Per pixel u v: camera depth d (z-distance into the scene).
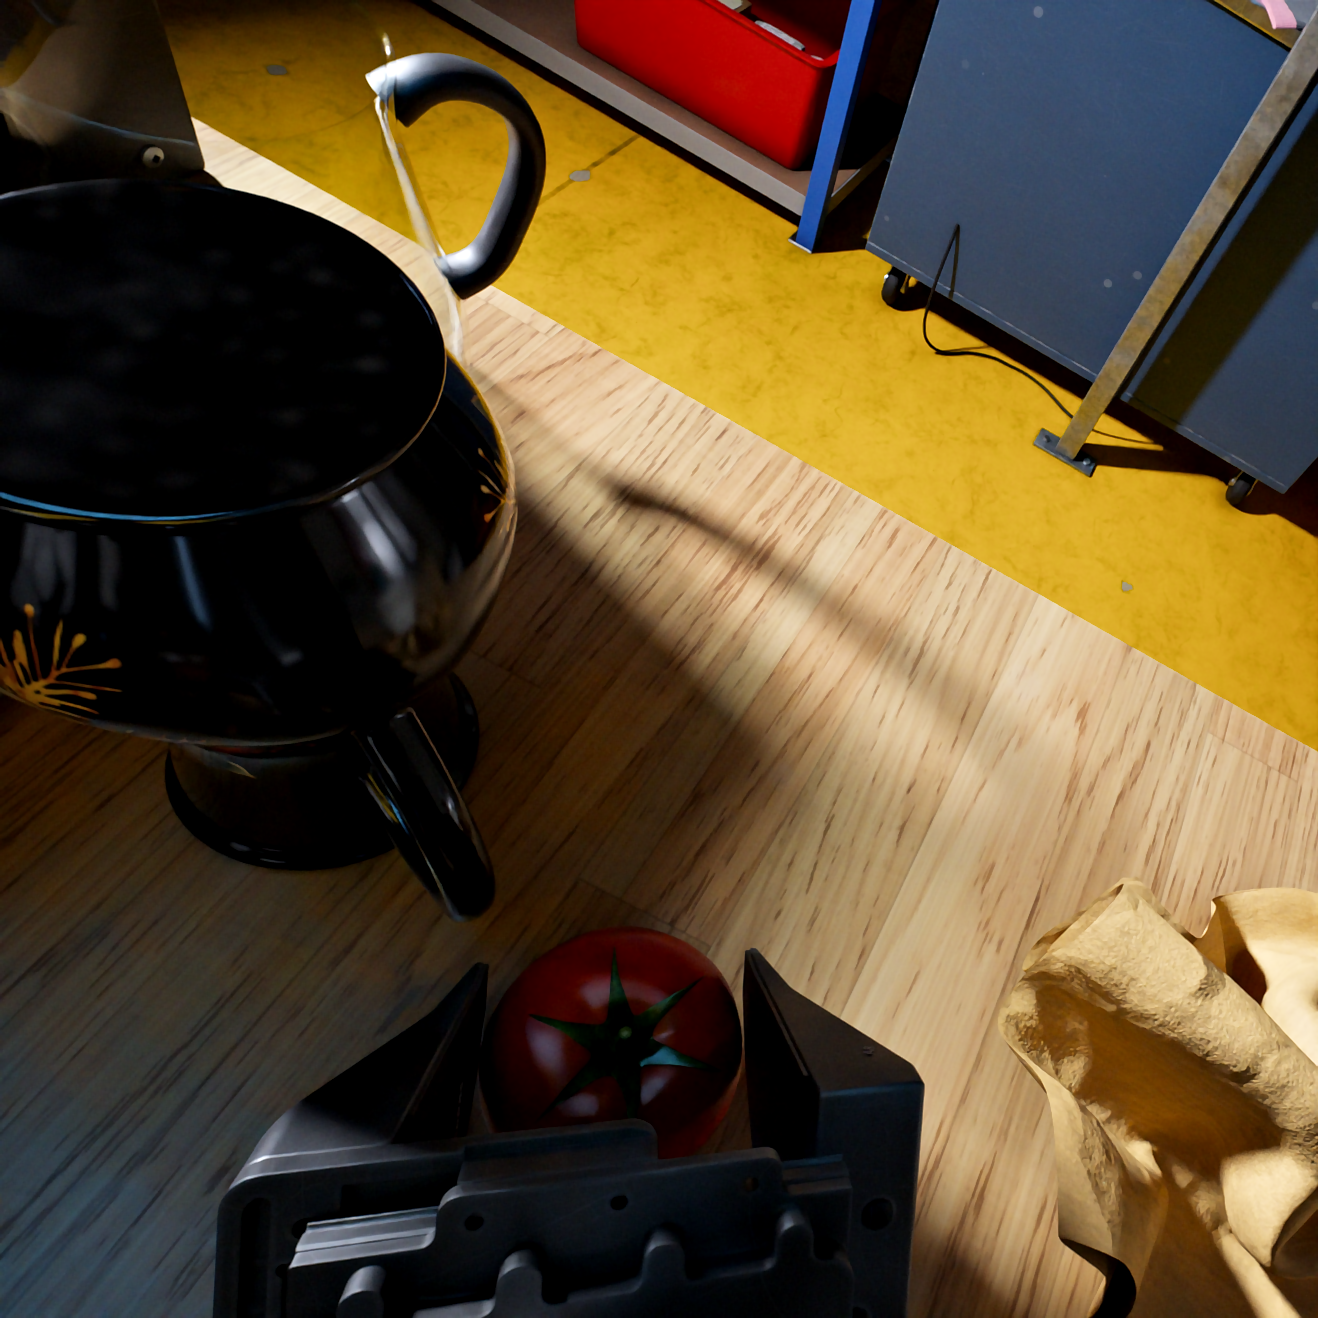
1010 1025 0.286
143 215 0.168
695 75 1.753
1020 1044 0.285
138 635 0.153
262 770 0.225
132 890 0.243
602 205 1.751
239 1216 0.147
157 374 0.154
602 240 1.706
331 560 0.163
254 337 0.164
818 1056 0.198
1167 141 1.462
